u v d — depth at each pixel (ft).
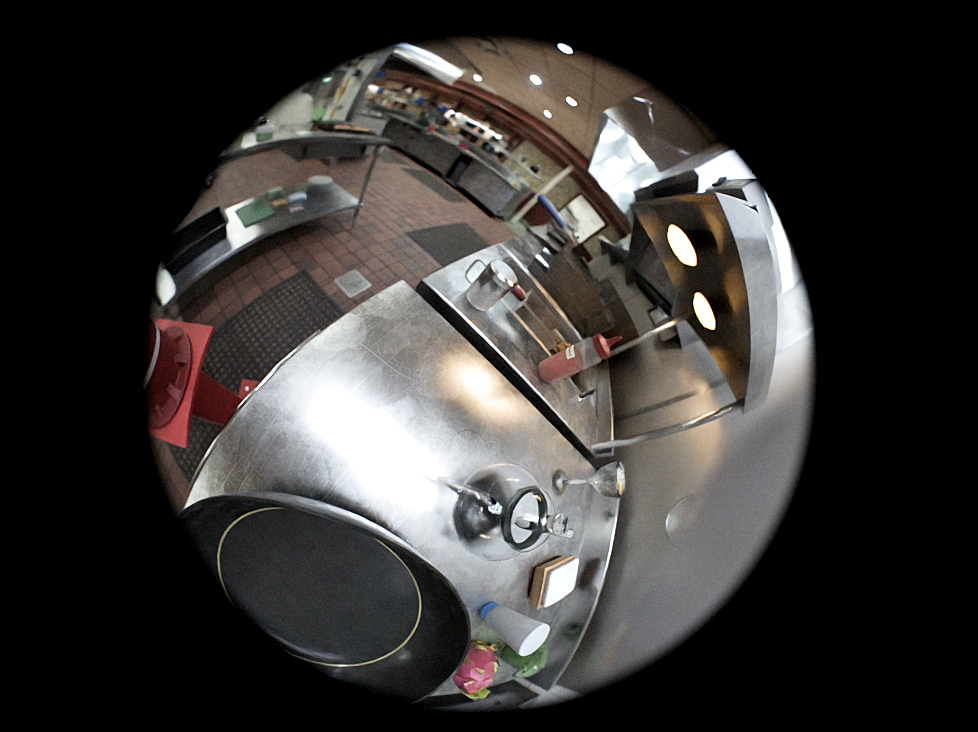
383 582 0.423
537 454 1.220
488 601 0.594
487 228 10.086
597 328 2.486
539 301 2.158
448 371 1.032
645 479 1.355
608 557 0.896
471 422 1.003
